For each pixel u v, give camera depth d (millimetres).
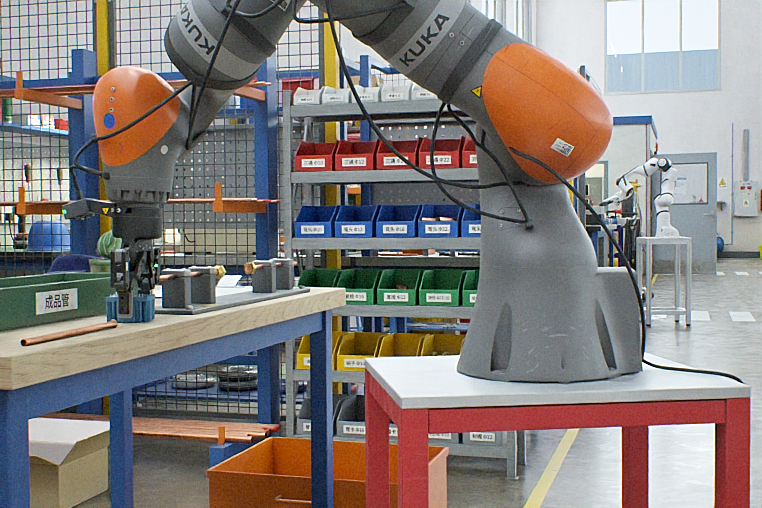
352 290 3912
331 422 2302
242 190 4526
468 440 3802
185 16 1436
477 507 3389
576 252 1441
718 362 6752
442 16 1388
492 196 1514
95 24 4559
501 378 1417
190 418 4964
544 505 3406
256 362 4283
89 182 4438
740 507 1368
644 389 1346
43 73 5964
